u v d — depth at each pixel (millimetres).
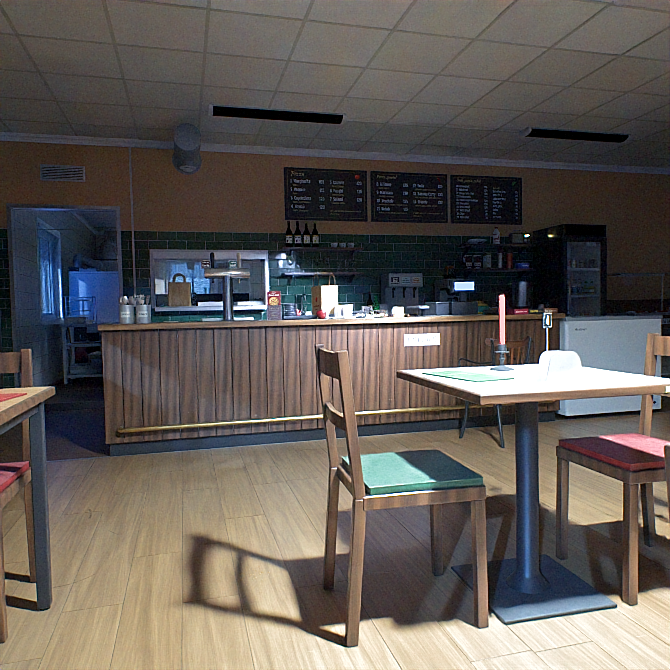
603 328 4973
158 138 6028
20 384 5952
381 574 2117
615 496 2932
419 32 3850
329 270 6692
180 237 6245
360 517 1651
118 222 6074
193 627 1786
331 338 4329
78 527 2658
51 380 7946
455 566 2139
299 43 3971
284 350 4232
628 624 1752
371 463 1919
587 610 1822
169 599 1965
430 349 4535
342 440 4340
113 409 3939
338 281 6725
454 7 3544
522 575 1965
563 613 1803
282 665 1584
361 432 4454
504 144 6517
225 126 5688
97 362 8646
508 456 3768
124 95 4840
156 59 4173
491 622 1778
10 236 5815
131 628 1788
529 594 1919
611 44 4091
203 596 1981
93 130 5728
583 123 5835
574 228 6780
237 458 3866
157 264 12803
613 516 2654
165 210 6198
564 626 1748
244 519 2715
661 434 4318
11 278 5832
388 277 6542
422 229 6978
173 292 6105
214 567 2206
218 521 2696
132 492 3169
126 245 6106
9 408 1485
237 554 2321
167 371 4022
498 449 3961
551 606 1839
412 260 6956
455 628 1749
